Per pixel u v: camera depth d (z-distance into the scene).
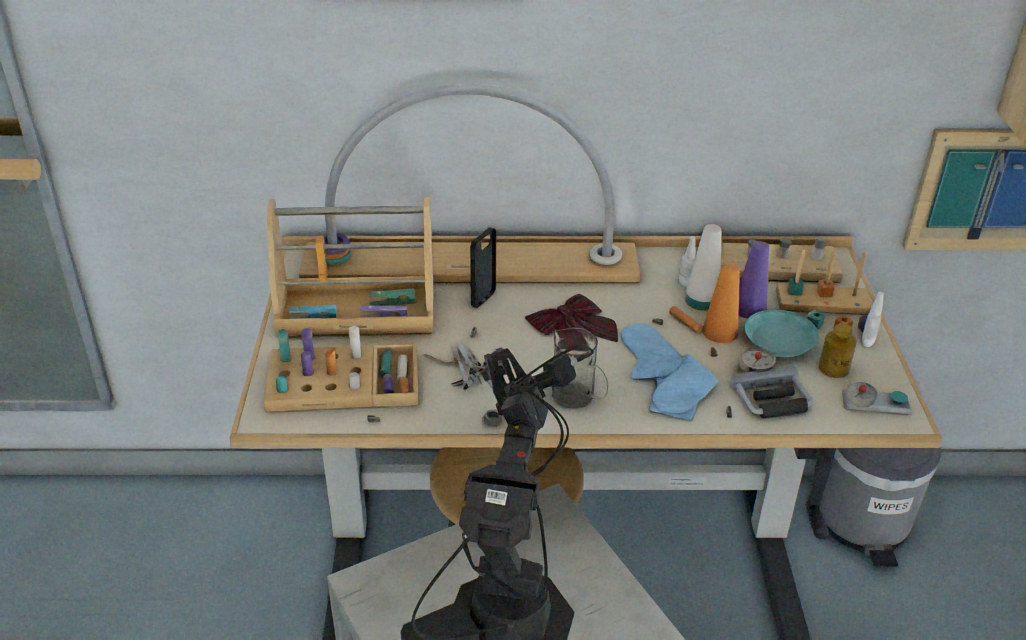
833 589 2.648
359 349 2.087
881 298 2.120
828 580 2.670
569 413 2.018
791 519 2.828
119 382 2.759
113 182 2.402
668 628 1.833
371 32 2.191
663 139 2.341
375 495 2.891
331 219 2.311
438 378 2.097
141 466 2.926
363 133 2.186
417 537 2.775
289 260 2.416
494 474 1.531
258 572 2.684
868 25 2.185
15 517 2.824
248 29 2.187
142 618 2.573
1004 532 2.796
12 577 2.668
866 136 2.337
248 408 2.026
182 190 2.415
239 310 2.620
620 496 2.891
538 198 2.430
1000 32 2.195
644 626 1.836
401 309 2.204
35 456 2.902
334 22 2.178
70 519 2.820
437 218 2.462
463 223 2.470
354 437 1.966
